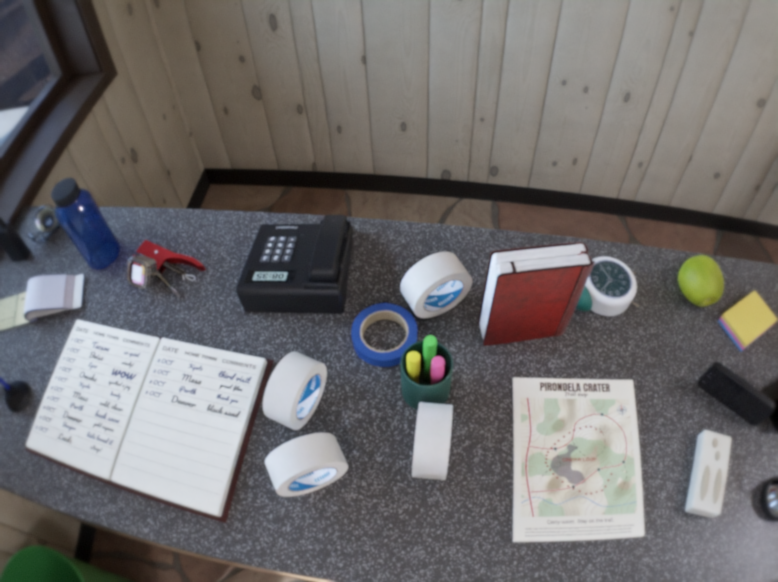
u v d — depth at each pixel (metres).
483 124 2.056
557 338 0.994
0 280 1.092
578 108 1.919
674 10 1.487
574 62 1.753
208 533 0.813
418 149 2.207
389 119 2.091
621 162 2.103
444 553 0.799
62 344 1.000
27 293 1.020
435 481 0.862
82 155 1.488
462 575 0.779
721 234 2.304
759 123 1.777
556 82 1.839
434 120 2.070
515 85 1.880
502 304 0.876
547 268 0.813
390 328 1.011
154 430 0.887
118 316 1.034
